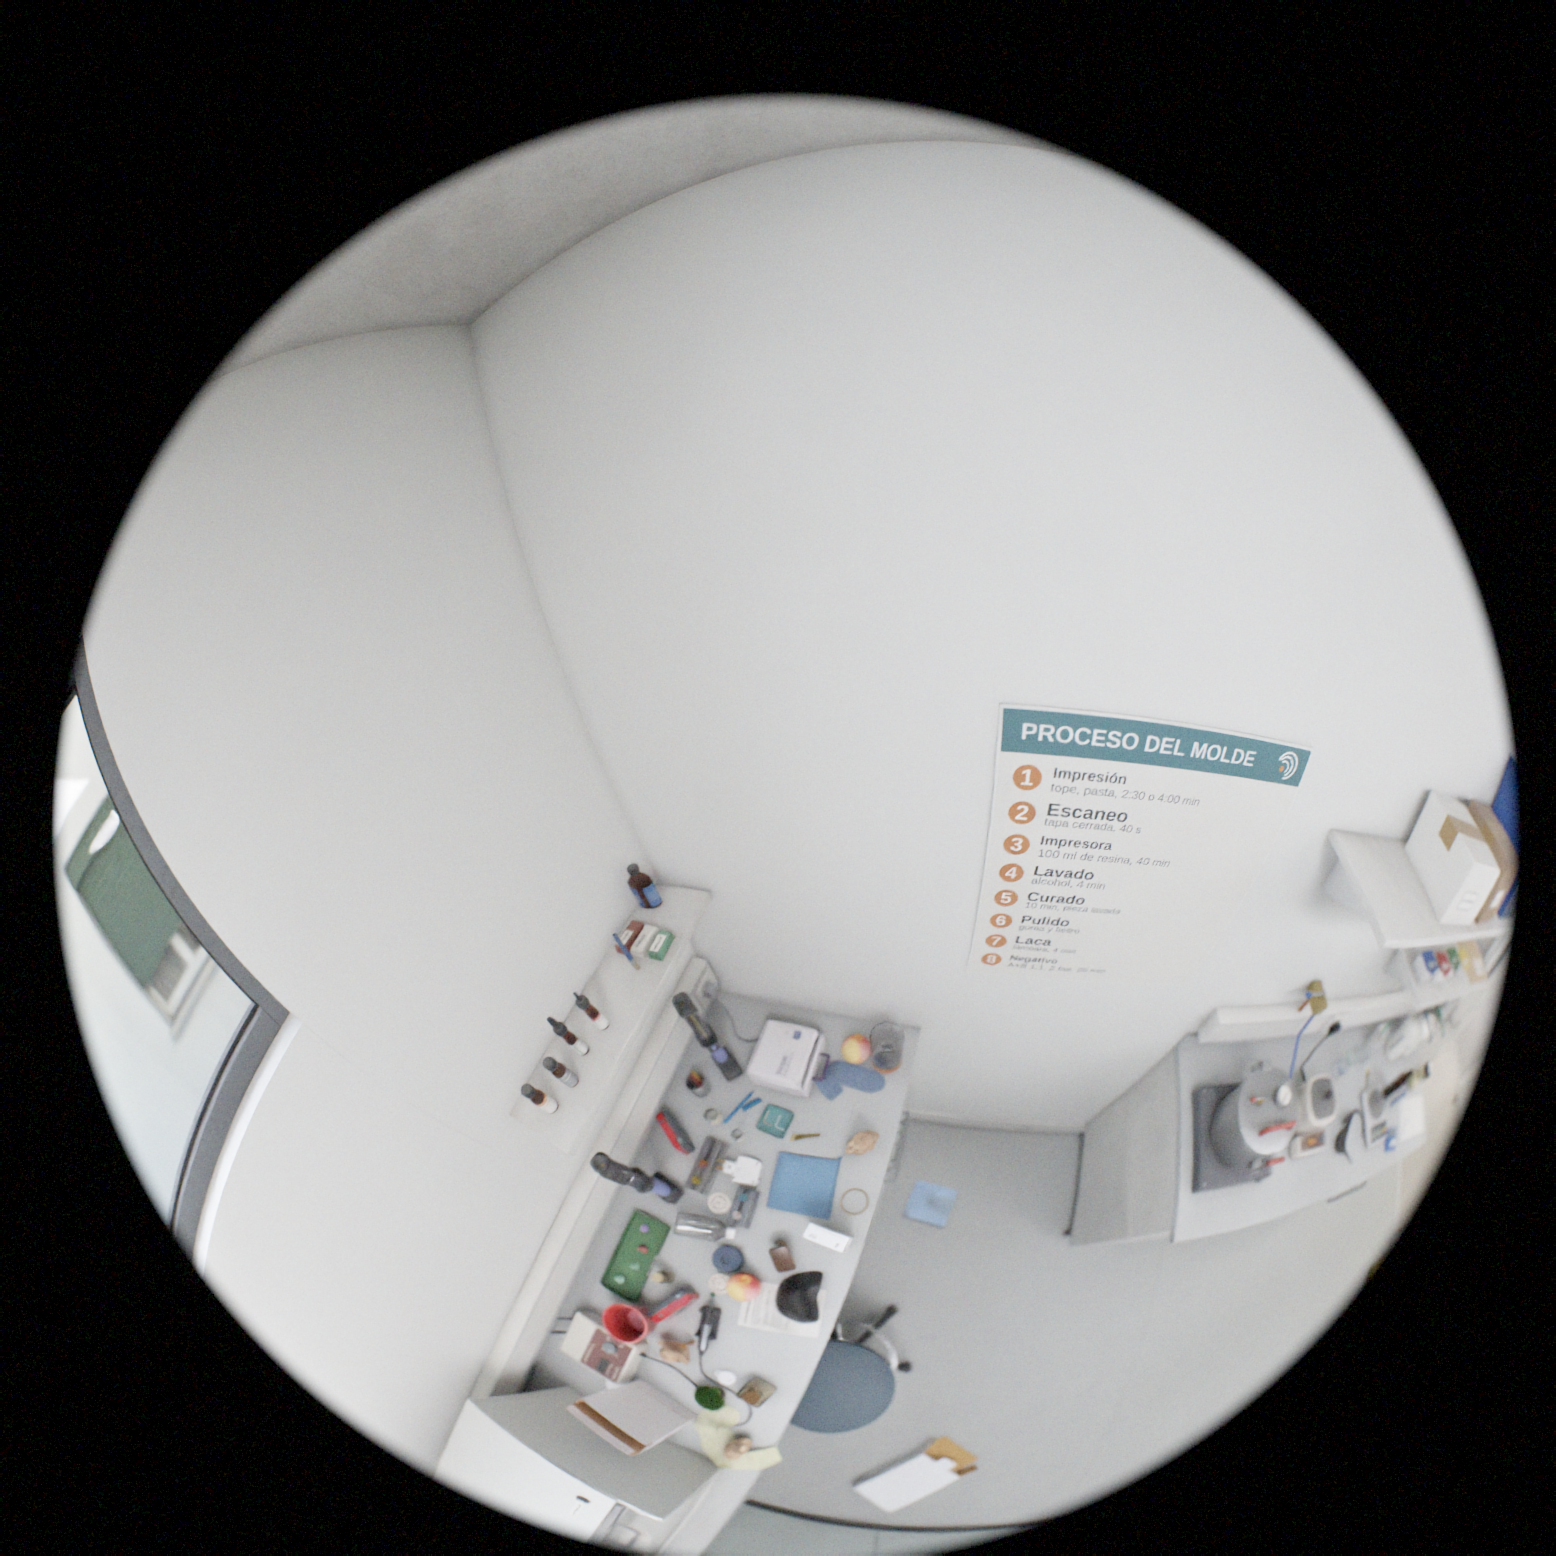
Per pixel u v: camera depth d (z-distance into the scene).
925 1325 0.957
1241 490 0.227
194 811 0.183
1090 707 0.496
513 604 0.605
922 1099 1.523
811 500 0.451
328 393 0.157
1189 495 0.272
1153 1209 0.632
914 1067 1.331
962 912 0.811
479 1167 0.542
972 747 0.599
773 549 0.507
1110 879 0.640
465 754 0.572
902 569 0.477
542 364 0.356
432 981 0.523
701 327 0.311
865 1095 1.022
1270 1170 0.431
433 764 0.521
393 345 0.194
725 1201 0.851
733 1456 0.261
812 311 0.278
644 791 0.877
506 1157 0.604
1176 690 0.427
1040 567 0.414
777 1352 0.535
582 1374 0.452
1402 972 0.317
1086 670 0.469
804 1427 0.446
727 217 0.174
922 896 0.817
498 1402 0.222
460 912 0.578
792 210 0.161
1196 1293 0.577
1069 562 0.396
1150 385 0.205
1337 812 0.365
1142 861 0.595
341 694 0.367
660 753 0.797
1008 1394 0.587
